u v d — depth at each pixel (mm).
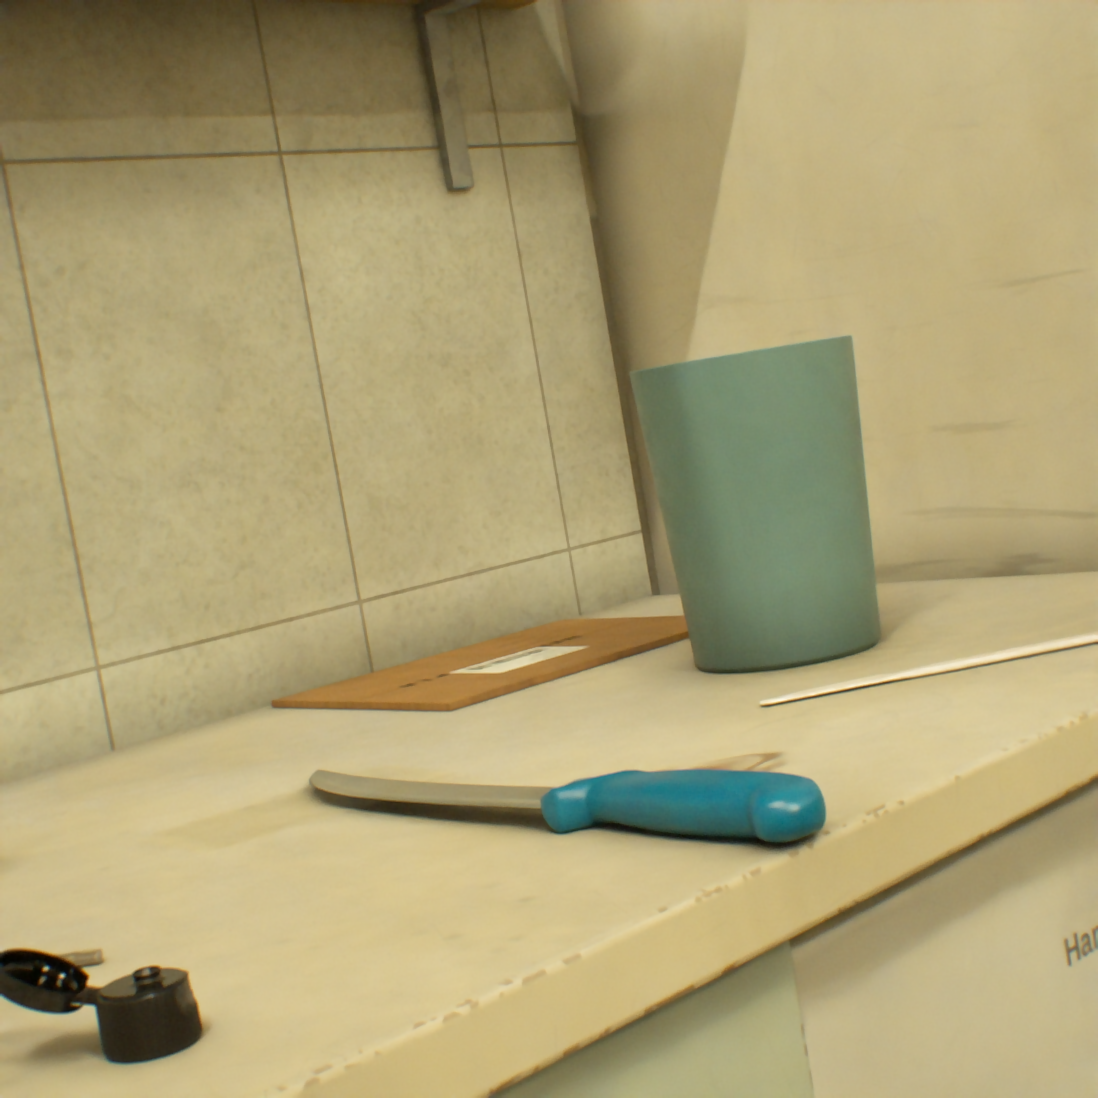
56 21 1115
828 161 1289
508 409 1353
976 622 1051
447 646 1298
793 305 1331
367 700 1109
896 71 1239
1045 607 1064
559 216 1402
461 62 1342
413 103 1308
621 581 1424
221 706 1165
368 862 718
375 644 1254
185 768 1004
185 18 1179
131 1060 524
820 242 1305
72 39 1121
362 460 1256
